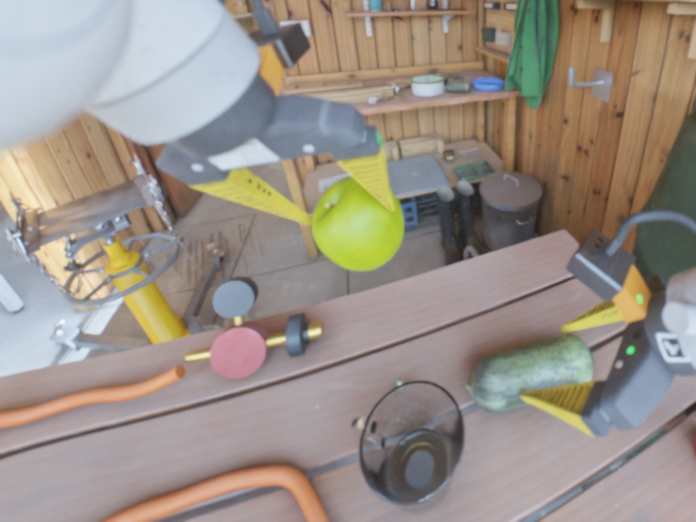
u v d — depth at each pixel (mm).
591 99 1287
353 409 312
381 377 345
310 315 415
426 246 1786
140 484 232
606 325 408
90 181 1378
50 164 1175
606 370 353
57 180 1198
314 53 1845
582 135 1373
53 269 1152
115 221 889
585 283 243
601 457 275
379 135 222
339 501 241
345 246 281
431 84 1630
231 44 142
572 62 1370
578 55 1326
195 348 359
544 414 312
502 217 1614
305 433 288
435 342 387
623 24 1078
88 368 317
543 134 1678
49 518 204
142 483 233
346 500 243
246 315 1333
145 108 119
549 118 1603
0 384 285
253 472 245
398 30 1992
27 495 214
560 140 1542
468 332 400
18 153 1030
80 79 50
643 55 1019
